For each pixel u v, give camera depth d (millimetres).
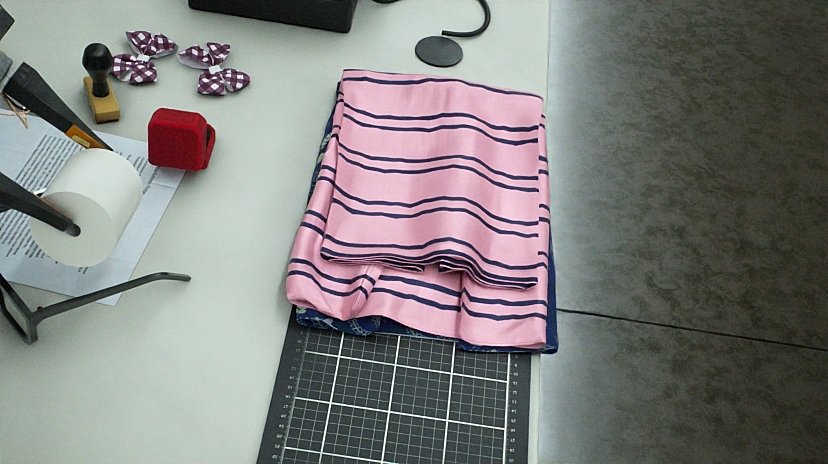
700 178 2621
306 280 1015
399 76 1229
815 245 2515
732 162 2675
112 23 1279
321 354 995
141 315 1004
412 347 1013
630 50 2931
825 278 2448
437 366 1002
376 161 1152
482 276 1056
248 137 1178
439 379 992
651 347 2255
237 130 1184
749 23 3083
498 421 970
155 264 1046
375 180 1133
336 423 948
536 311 1037
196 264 1052
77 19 1277
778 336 2317
